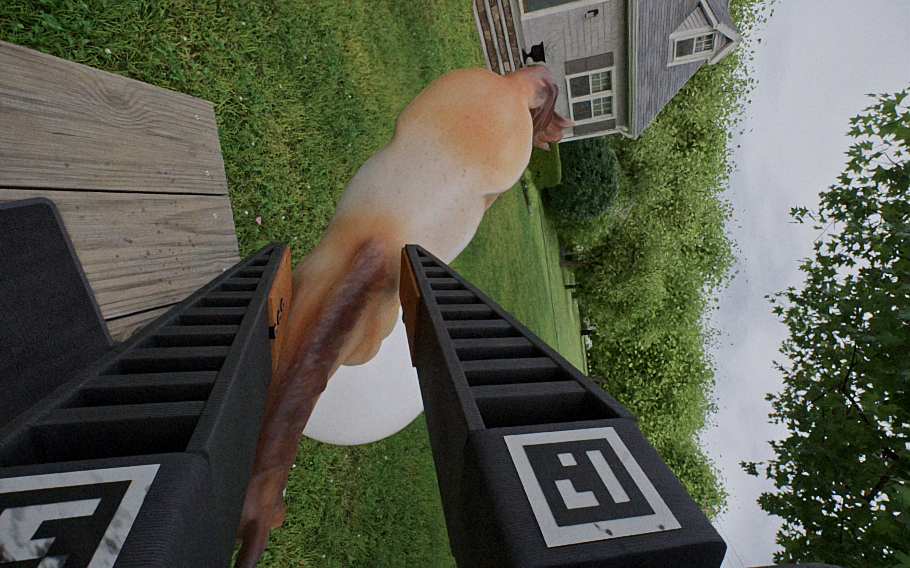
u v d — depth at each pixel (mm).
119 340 529
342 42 3004
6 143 458
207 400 73
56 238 486
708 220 43843
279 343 123
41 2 1251
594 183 18052
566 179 18274
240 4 2052
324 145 2622
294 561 1925
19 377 441
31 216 467
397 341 444
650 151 22096
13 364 438
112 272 544
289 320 140
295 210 2273
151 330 90
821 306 6353
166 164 635
